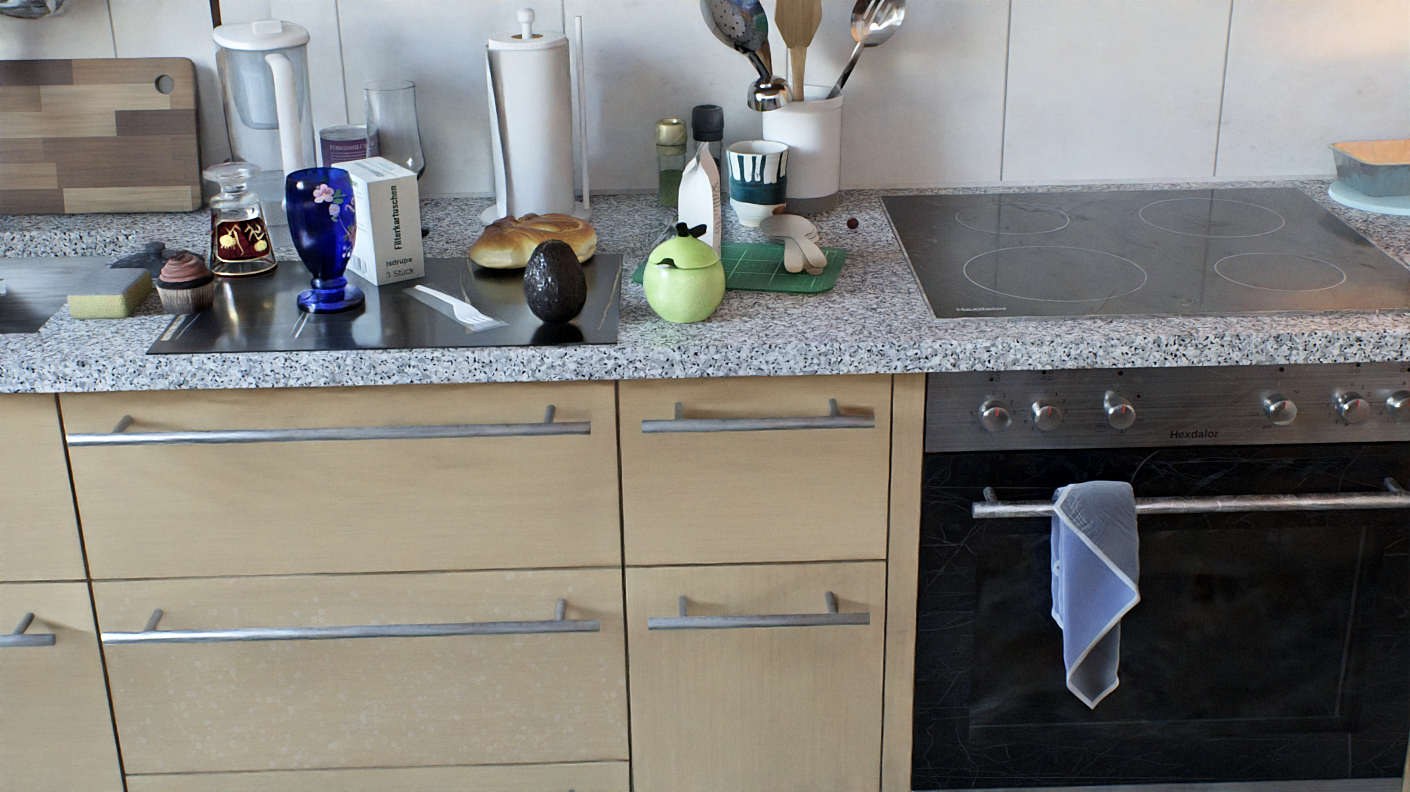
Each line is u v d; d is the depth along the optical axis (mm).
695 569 1900
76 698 1942
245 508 1856
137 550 1872
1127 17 2265
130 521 1858
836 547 1894
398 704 1957
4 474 1833
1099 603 1846
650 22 2250
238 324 1844
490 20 2244
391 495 1855
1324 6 2267
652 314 1863
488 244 1993
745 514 1876
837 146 2216
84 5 2222
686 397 1820
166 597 1896
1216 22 2271
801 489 1866
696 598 1915
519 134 2135
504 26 2247
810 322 1831
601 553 1889
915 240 2093
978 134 2321
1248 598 2289
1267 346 1783
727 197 2310
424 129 2297
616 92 2285
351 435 1758
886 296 1909
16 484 1837
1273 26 2275
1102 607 1848
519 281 1971
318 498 1854
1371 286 1902
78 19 2229
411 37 2249
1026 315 1828
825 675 1958
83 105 2241
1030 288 1913
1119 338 1775
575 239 2008
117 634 1845
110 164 2254
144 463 1832
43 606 1896
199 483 1843
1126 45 2280
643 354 1767
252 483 1845
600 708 1967
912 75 2287
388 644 1926
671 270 1802
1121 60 2287
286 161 2024
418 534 1874
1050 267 1984
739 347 1767
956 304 1865
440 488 1853
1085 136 2326
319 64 2260
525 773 1998
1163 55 2286
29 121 2242
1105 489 1814
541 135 2137
